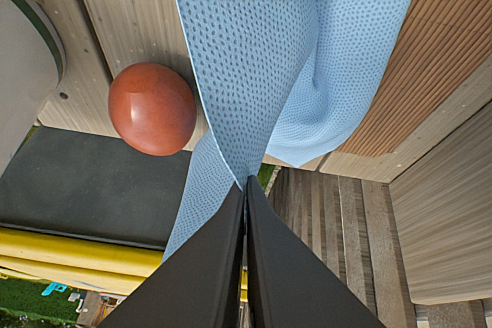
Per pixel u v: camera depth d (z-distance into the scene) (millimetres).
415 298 218
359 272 521
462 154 195
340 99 154
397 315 391
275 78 98
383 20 126
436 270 202
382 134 217
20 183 446
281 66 99
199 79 76
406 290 395
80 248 374
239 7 82
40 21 155
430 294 203
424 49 151
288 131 202
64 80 208
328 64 151
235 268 61
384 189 486
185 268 50
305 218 947
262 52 91
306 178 1017
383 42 132
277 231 63
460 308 290
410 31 143
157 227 427
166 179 479
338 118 162
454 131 206
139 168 486
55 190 446
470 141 189
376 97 185
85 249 374
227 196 80
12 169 460
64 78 206
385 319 417
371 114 199
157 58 182
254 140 97
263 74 93
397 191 267
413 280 224
